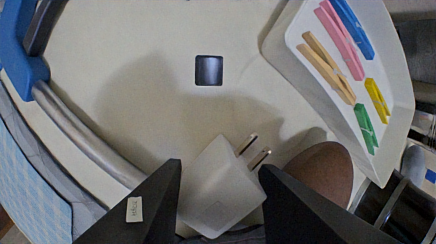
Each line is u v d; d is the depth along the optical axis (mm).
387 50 91
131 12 85
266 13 96
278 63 89
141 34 90
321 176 77
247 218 130
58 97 81
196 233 128
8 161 75
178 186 84
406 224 69
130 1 83
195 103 104
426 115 79
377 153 130
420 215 56
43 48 76
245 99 107
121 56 91
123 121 100
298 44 99
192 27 93
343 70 108
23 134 79
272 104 110
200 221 74
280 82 107
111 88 94
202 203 71
